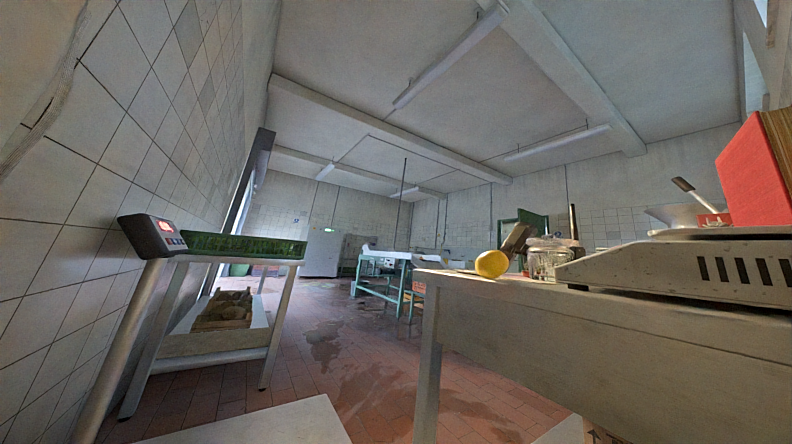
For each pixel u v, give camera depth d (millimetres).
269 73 2312
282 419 805
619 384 267
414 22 1794
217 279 4017
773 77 1155
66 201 370
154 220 536
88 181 403
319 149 4221
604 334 288
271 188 5475
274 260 1138
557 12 1644
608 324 263
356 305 2897
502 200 4883
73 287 450
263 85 2163
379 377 1255
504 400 1135
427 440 454
